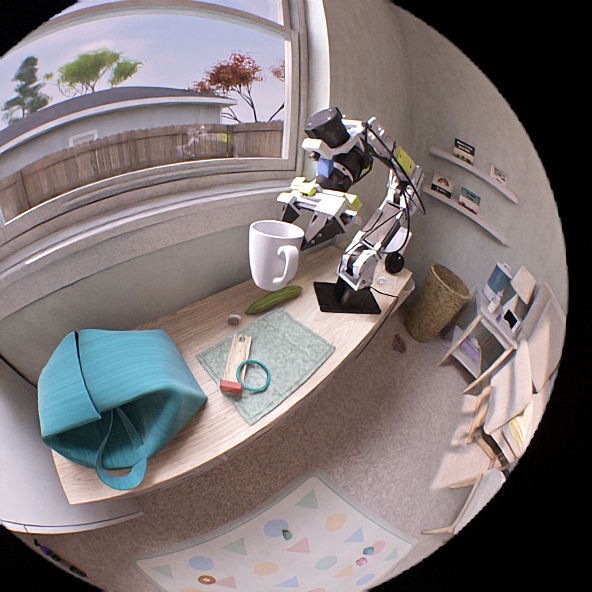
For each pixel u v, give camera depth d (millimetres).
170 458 263
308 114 490
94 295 392
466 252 801
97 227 323
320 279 651
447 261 975
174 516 442
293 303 565
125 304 456
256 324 503
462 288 835
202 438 298
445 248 961
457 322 935
